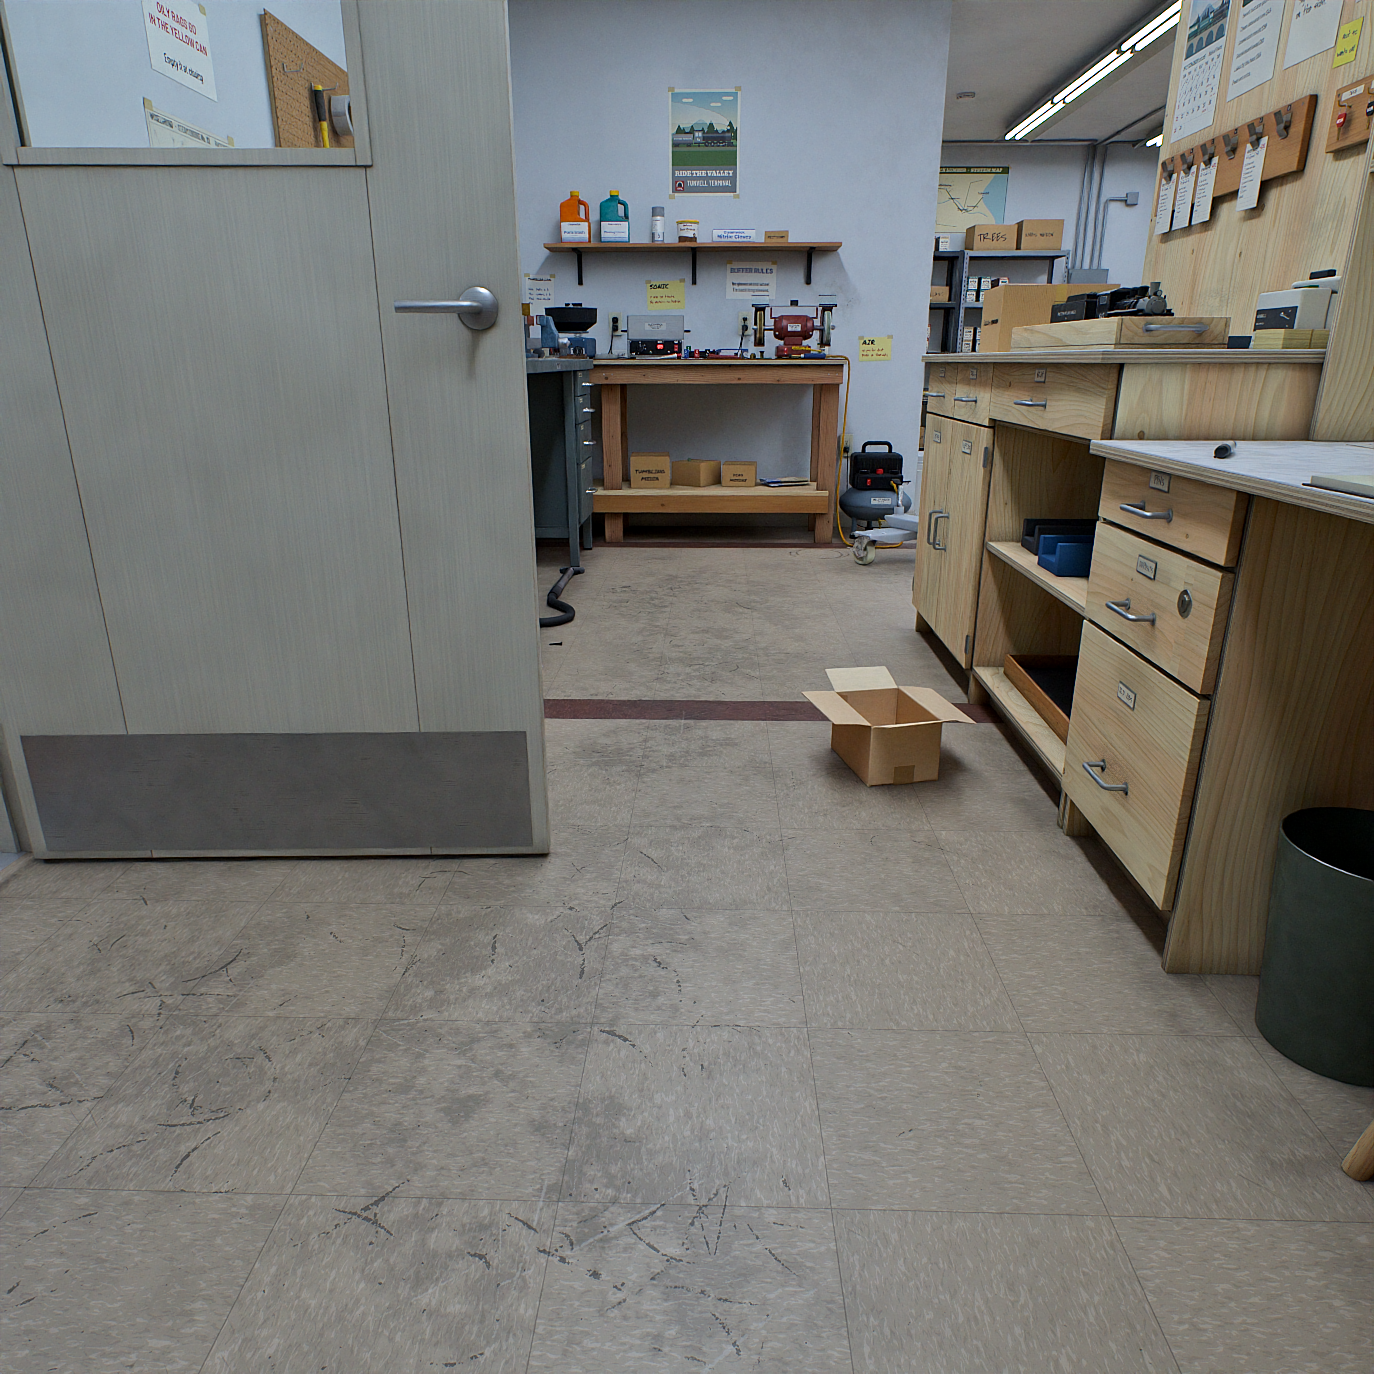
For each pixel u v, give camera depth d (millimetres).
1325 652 1301
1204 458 1363
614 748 2328
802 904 1660
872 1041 1326
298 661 1676
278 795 1756
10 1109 1207
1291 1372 892
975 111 7559
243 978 1463
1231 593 1291
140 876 1753
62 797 1749
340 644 1668
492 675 1691
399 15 1370
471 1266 997
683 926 1596
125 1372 893
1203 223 2596
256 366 1518
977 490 2486
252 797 1756
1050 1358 905
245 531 1602
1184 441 1647
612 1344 918
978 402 2485
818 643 3190
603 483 5141
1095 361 1654
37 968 1487
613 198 4791
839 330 5102
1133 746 1547
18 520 1588
